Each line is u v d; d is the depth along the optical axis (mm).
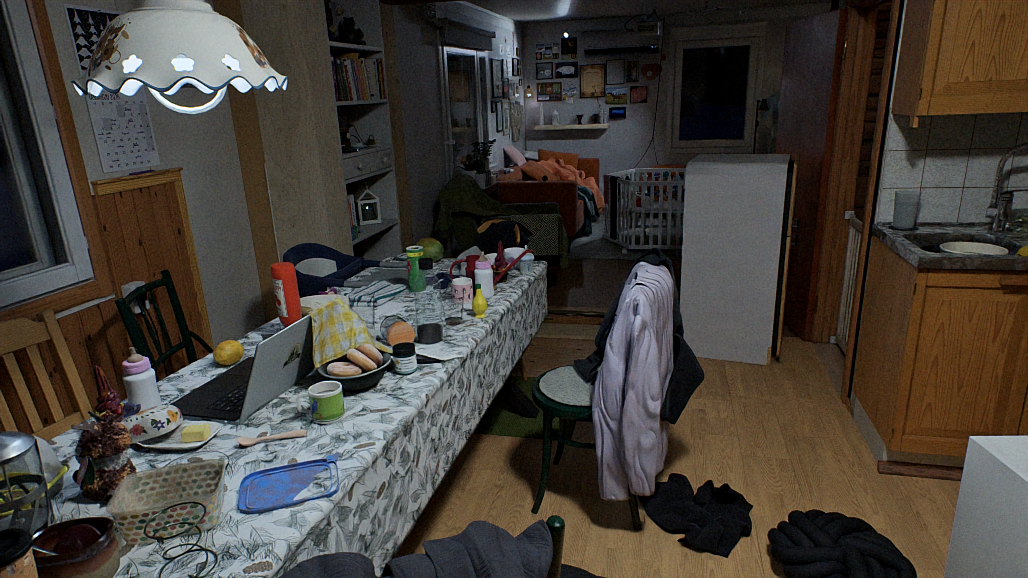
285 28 3001
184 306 2908
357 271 3002
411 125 4734
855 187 3615
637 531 2326
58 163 2287
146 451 1507
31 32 2182
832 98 3503
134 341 2285
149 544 1191
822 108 3594
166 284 2601
